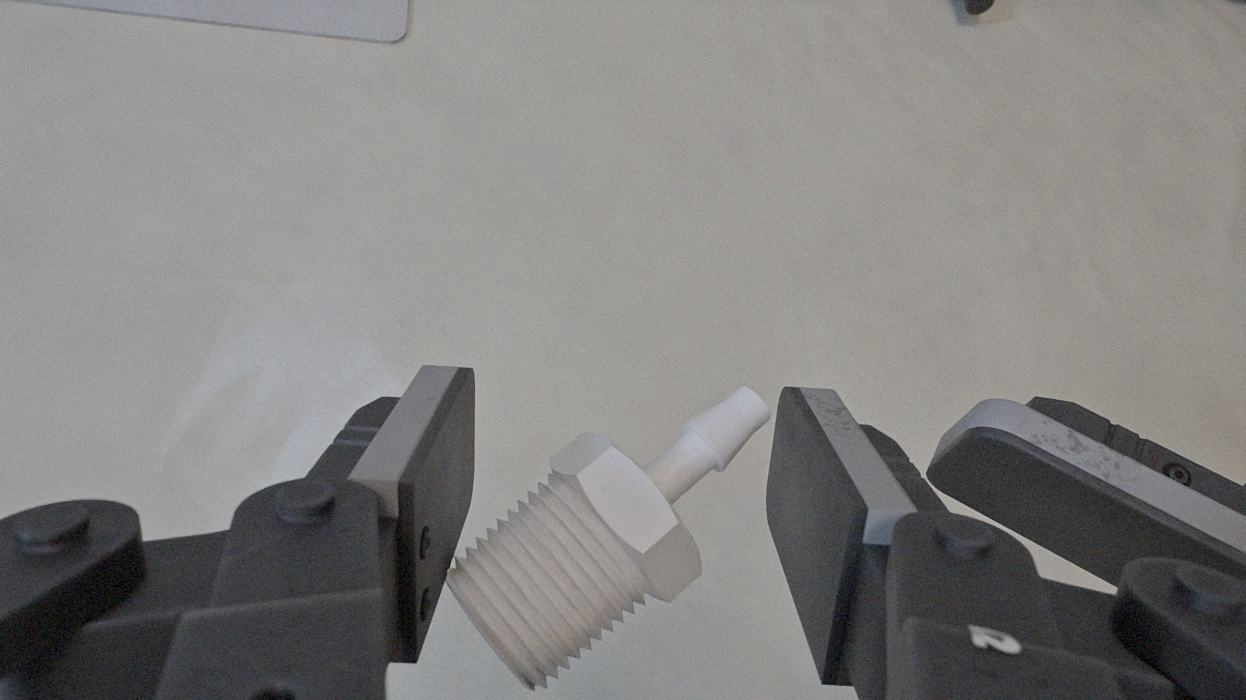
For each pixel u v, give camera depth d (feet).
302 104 1.294
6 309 1.097
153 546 0.247
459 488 0.359
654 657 1.106
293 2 1.347
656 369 1.257
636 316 1.282
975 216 1.492
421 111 1.334
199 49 1.292
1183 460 0.374
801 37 1.561
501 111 1.365
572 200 1.333
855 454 0.309
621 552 0.335
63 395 1.074
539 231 1.300
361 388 1.155
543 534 0.339
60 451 1.049
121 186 1.188
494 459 1.157
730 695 1.109
